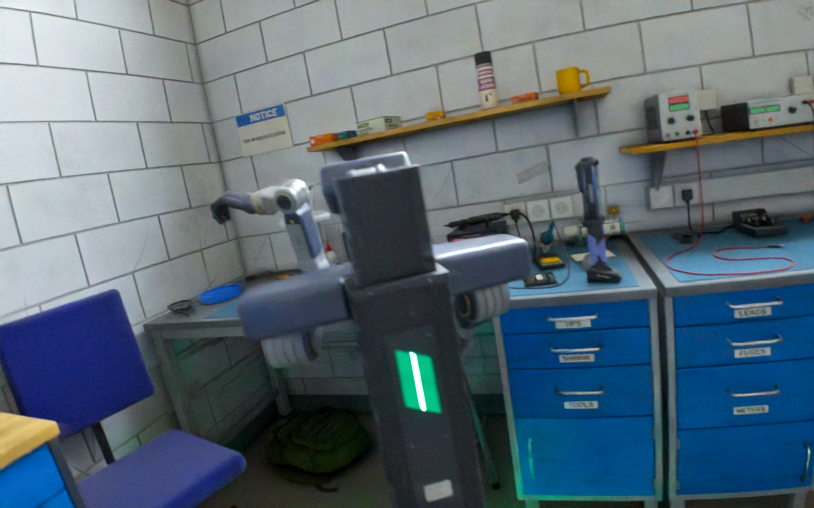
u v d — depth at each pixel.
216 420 2.082
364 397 2.355
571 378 1.278
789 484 1.148
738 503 1.314
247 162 2.261
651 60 1.648
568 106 1.774
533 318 1.273
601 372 1.248
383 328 0.709
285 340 0.889
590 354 1.247
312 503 1.735
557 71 1.639
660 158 1.570
